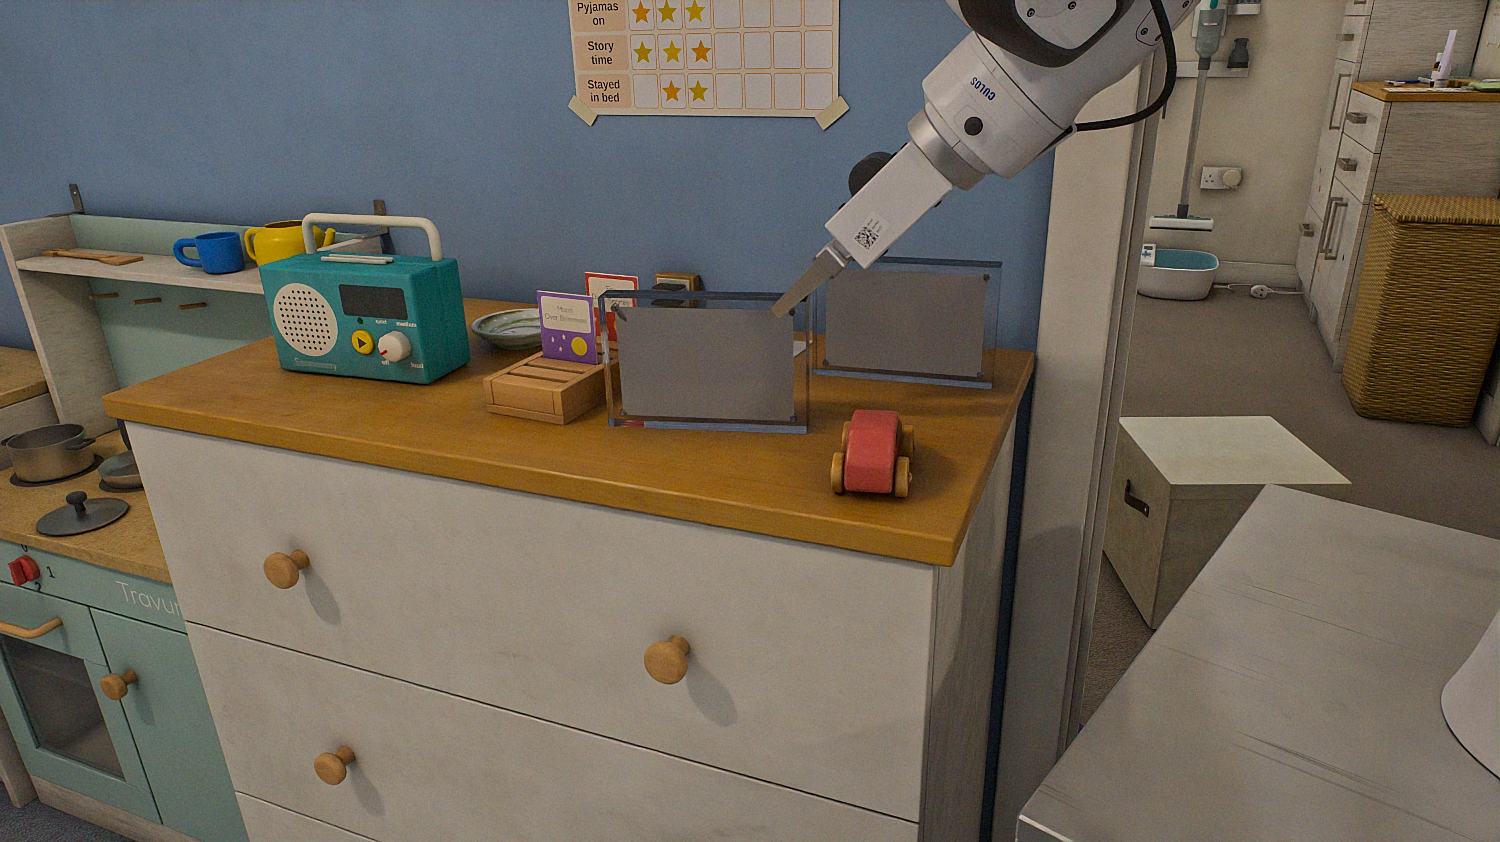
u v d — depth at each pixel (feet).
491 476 2.378
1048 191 2.920
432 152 3.723
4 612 4.226
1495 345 8.700
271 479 2.736
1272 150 12.897
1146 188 2.945
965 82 1.951
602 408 2.677
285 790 3.322
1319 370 10.249
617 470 2.297
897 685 2.166
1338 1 12.038
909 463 2.296
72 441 4.349
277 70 3.863
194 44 3.977
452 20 3.479
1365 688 1.796
